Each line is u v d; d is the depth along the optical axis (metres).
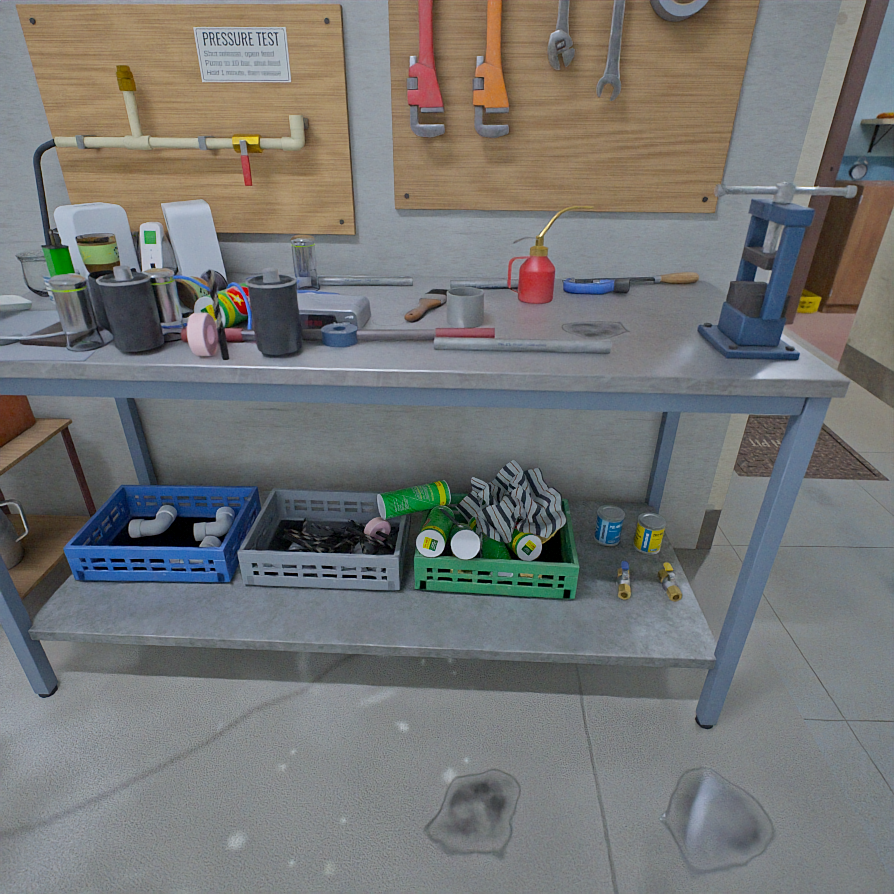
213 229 1.306
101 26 1.269
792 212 0.879
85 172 1.412
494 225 1.446
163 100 1.331
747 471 2.317
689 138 1.320
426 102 1.259
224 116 1.340
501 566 1.359
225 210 1.438
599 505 1.751
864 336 3.054
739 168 1.360
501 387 0.940
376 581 1.400
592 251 1.464
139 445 1.734
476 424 1.711
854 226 3.951
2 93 1.359
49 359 0.963
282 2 1.251
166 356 0.982
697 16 1.214
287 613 1.360
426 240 1.471
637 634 1.310
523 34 1.243
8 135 1.401
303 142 1.313
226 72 1.298
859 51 3.261
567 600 1.402
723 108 1.289
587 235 1.446
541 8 1.220
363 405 1.699
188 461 1.821
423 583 1.404
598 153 1.343
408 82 1.249
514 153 1.352
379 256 1.495
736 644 1.200
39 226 1.500
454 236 1.463
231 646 1.301
